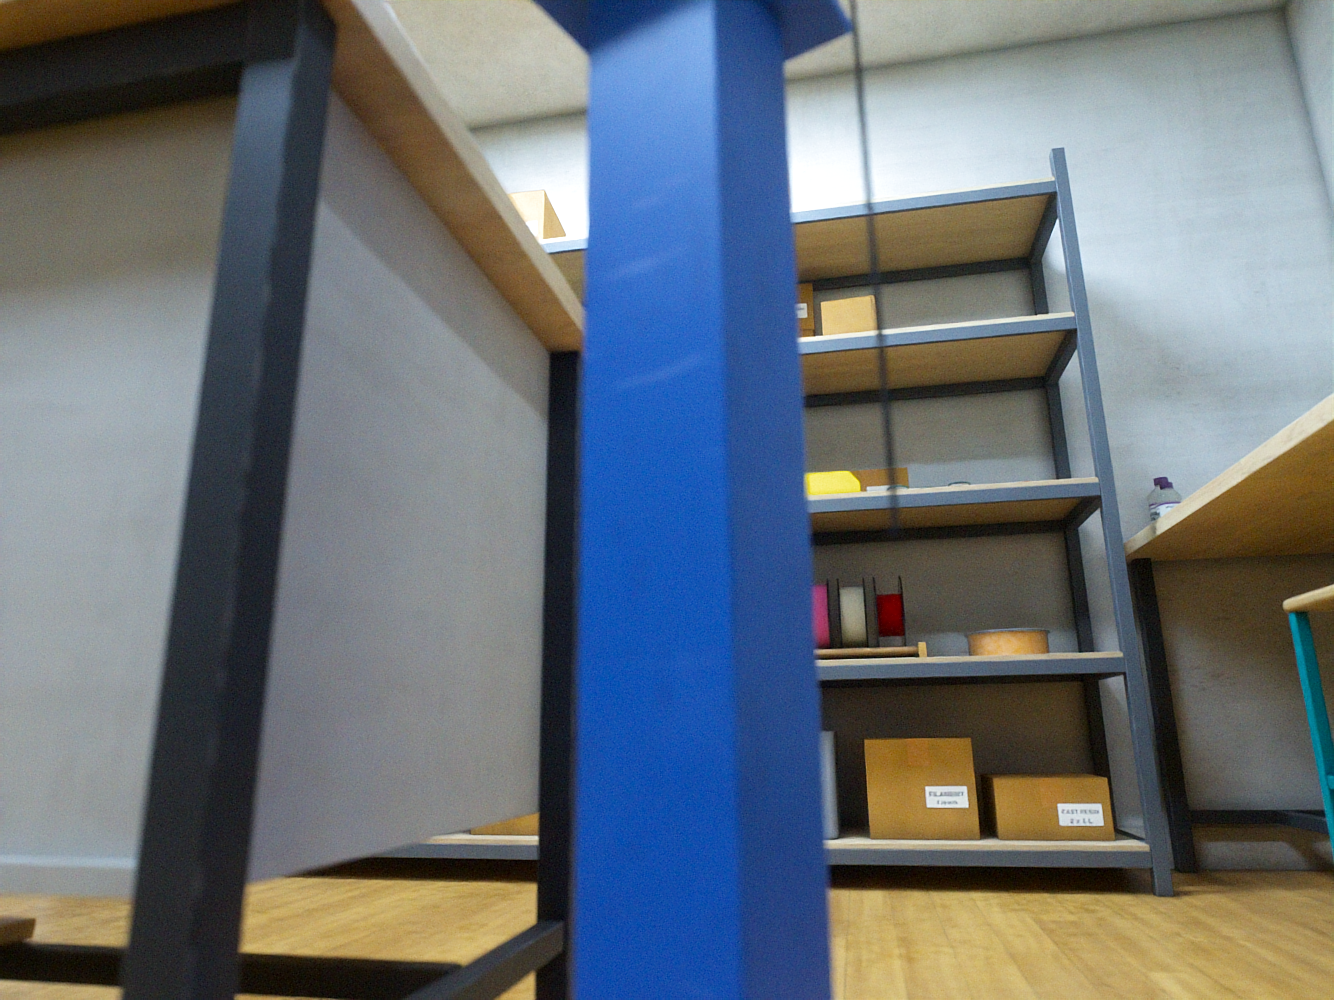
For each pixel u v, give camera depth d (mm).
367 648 676
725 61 538
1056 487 2041
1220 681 2233
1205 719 2219
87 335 607
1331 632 2210
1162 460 2397
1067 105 2717
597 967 442
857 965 1308
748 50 572
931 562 2453
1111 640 2309
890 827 1994
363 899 1889
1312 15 2499
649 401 500
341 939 1515
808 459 2599
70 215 640
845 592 2222
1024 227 2443
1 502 586
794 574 509
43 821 520
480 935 1537
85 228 633
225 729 461
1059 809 1932
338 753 629
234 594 475
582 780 471
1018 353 2344
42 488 582
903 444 2553
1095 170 2645
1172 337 2475
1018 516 2347
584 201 2984
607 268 541
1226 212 2533
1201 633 2270
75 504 573
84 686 537
